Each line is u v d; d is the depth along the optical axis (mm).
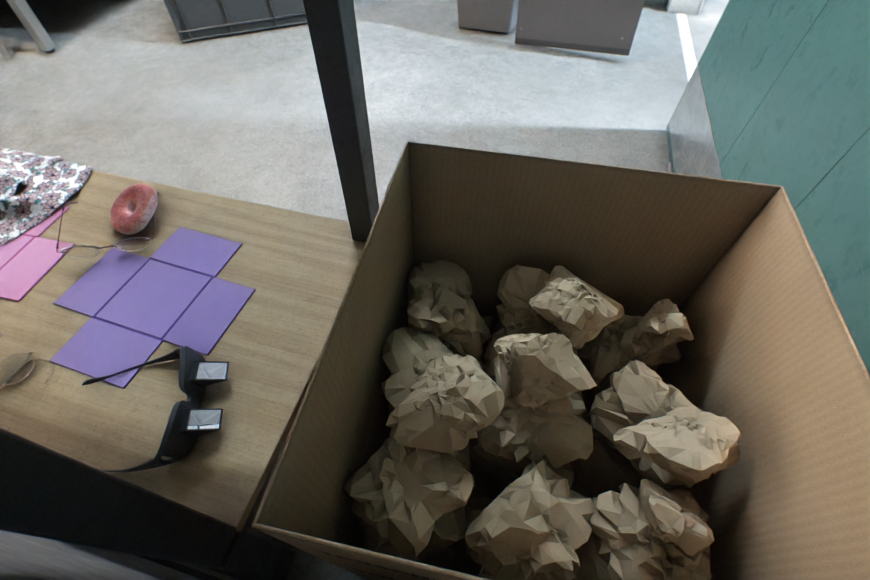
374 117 1419
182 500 473
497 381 528
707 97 1079
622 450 484
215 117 1420
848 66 595
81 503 258
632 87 1536
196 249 697
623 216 506
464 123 1398
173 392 549
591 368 574
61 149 1313
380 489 437
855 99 567
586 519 437
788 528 357
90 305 629
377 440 594
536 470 448
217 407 537
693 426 391
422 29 1833
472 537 409
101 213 752
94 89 1531
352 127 536
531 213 531
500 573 413
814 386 354
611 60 1661
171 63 1649
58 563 341
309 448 322
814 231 589
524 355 414
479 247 600
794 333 386
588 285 502
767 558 375
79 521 260
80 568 352
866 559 289
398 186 471
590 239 545
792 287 397
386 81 1564
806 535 339
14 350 587
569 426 471
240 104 1469
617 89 1528
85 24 1867
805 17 726
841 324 338
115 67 1630
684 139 1173
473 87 1537
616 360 553
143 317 616
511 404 501
